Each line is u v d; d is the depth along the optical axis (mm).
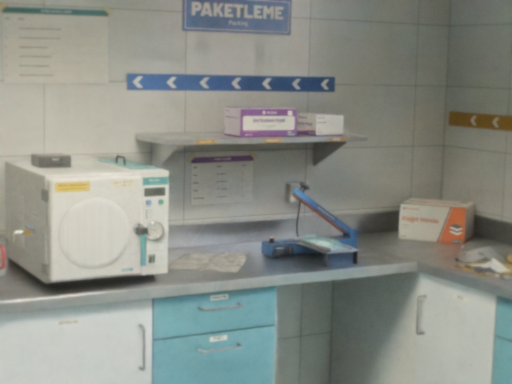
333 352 4579
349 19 4410
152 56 3974
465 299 3718
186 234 4136
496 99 4432
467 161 4623
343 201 4522
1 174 3737
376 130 4561
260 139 3921
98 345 3330
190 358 3510
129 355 3391
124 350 3380
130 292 3339
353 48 4441
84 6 3809
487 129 4493
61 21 3771
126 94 3941
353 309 4418
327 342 4582
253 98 4224
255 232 4298
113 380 3374
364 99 4506
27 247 3479
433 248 4237
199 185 4150
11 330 3175
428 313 3918
